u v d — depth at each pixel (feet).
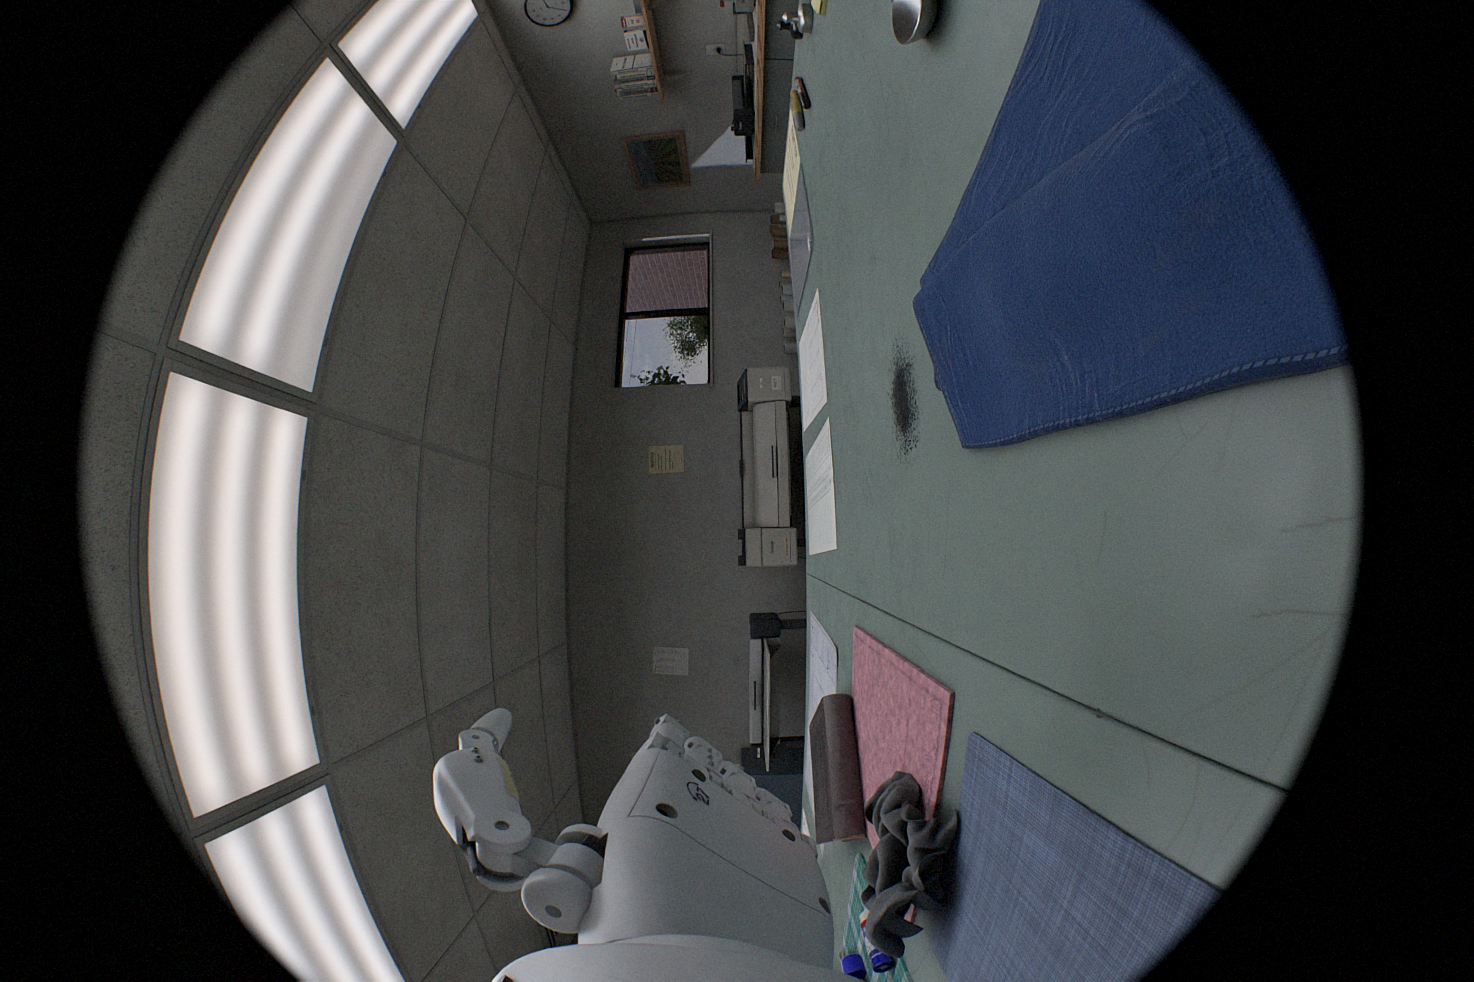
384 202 3.948
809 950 0.213
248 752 2.030
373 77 2.903
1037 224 0.427
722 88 7.430
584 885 0.224
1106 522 0.440
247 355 2.441
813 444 2.843
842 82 1.334
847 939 1.259
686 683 10.421
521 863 0.241
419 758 4.567
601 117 8.056
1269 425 0.188
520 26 5.134
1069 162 0.343
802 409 3.310
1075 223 0.356
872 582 1.562
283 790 2.278
